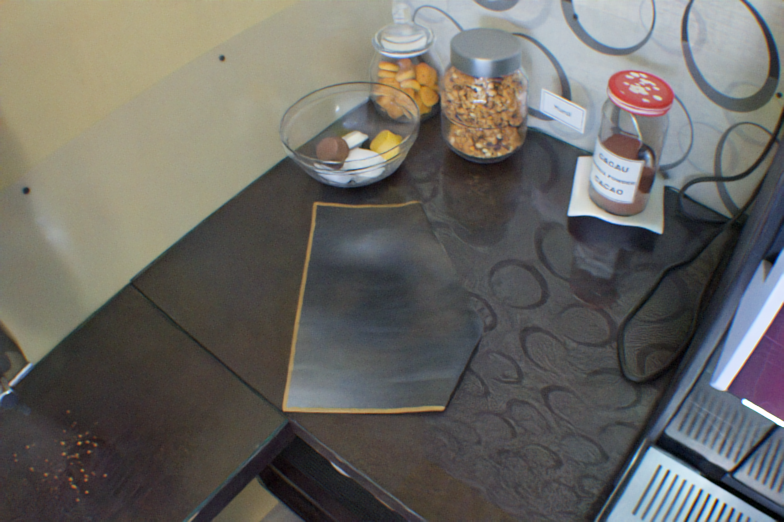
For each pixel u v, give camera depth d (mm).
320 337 686
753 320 187
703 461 408
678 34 644
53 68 554
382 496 582
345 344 676
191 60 695
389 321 690
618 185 713
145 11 609
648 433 436
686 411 388
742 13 565
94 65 593
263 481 1274
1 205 576
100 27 574
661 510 395
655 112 623
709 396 362
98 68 599
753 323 185
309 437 621
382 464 587
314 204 818
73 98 592
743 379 202
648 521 391
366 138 872
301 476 950
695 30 624
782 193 241
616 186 716
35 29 514
